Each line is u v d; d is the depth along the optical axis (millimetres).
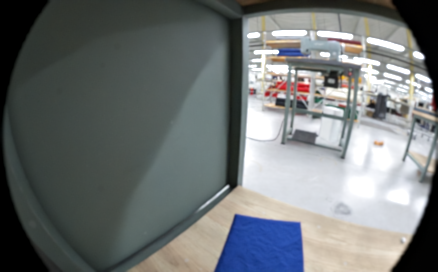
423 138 1623
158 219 358
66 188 168
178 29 293
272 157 1250
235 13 374
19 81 75
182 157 394
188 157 413
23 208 72
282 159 1210
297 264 260
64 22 108
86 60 167
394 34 4192
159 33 261
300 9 299
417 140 1507
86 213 200
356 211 557
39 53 93
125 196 274
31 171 110
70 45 135
